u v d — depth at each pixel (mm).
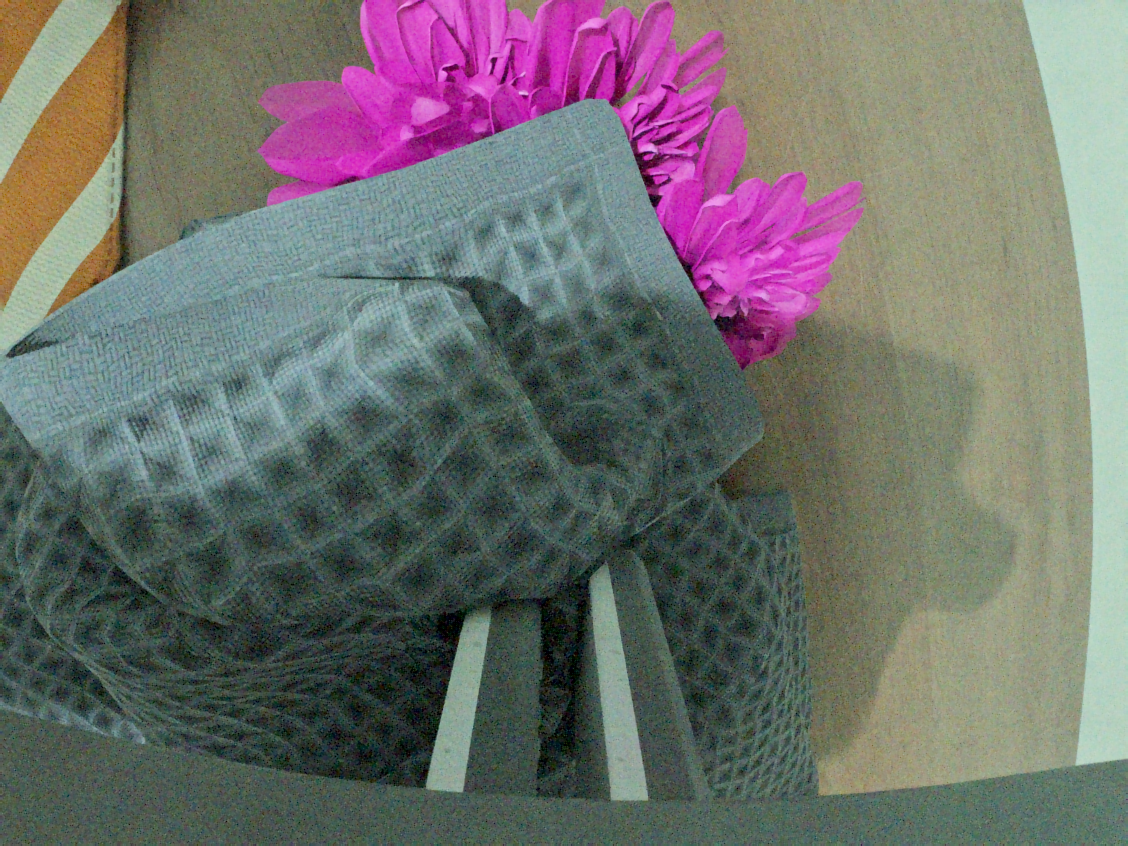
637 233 98
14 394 60
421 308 70
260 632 75
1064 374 266
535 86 92
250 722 98
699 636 116
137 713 96
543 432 79
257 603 66
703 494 118
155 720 95
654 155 113
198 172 125
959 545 242
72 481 62
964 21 216
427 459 69
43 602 75
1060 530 281
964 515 241
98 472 62
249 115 128
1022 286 243
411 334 69
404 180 79
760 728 152
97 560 82
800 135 186
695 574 118
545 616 92
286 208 76
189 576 64
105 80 111
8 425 100
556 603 89
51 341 70
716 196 101
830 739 225
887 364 211
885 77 199
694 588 118
